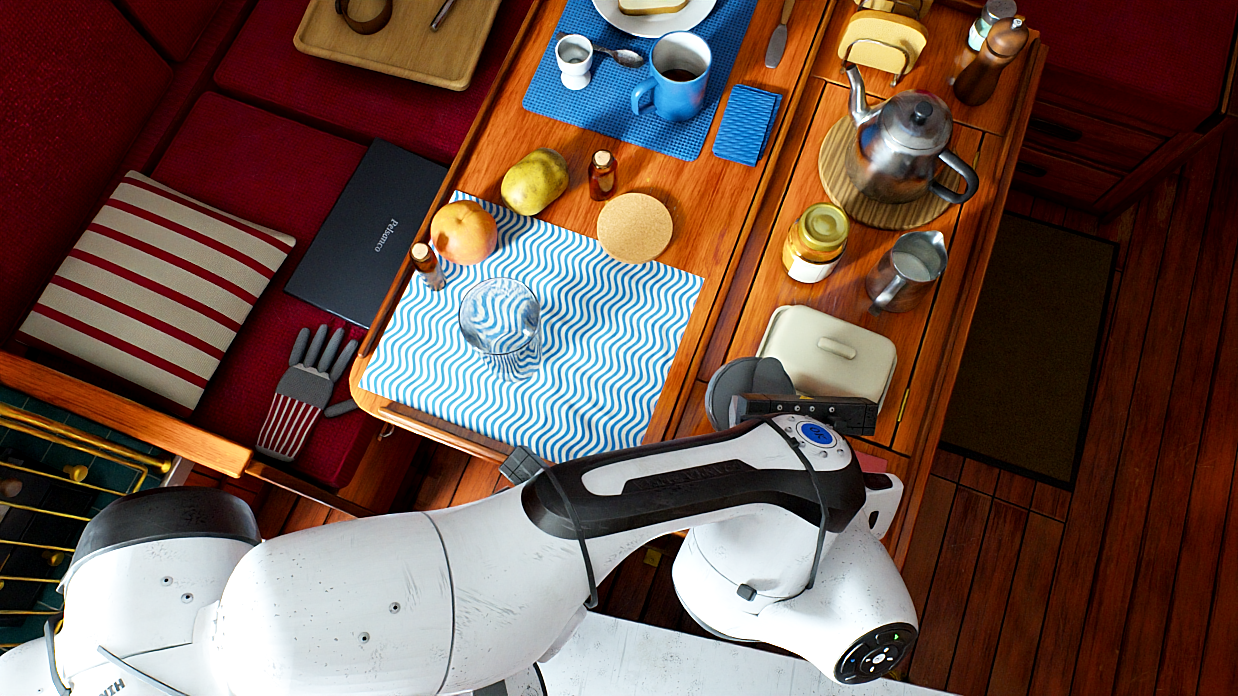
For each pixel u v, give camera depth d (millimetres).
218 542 506
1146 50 1547
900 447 1030
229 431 1346
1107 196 1842
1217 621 1677
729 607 612
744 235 1095
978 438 1776
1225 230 1930
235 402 1353
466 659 474
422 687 469
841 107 1174
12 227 1307
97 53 1354
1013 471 1763
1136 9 1566
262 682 431
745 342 1071
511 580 484
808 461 564
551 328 1077
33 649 517
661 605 1686
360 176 1443
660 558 1714
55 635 526
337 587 443
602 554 504
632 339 1073
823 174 1131
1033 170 1859
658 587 1696
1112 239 1924
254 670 430
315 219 1441
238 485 1612
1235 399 1812
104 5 1348
